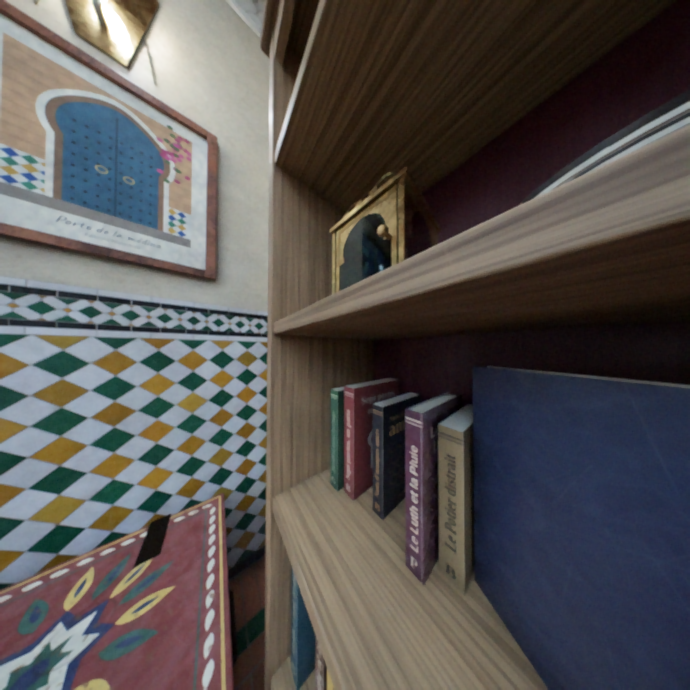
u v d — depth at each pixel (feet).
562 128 0.622
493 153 0.777
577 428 0.331
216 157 1.952
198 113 1.913
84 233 1.412
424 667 0.398
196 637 0.880
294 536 0.677
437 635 0.443
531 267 0.164
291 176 0.940
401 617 0.472
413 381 1.081
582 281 0.198
